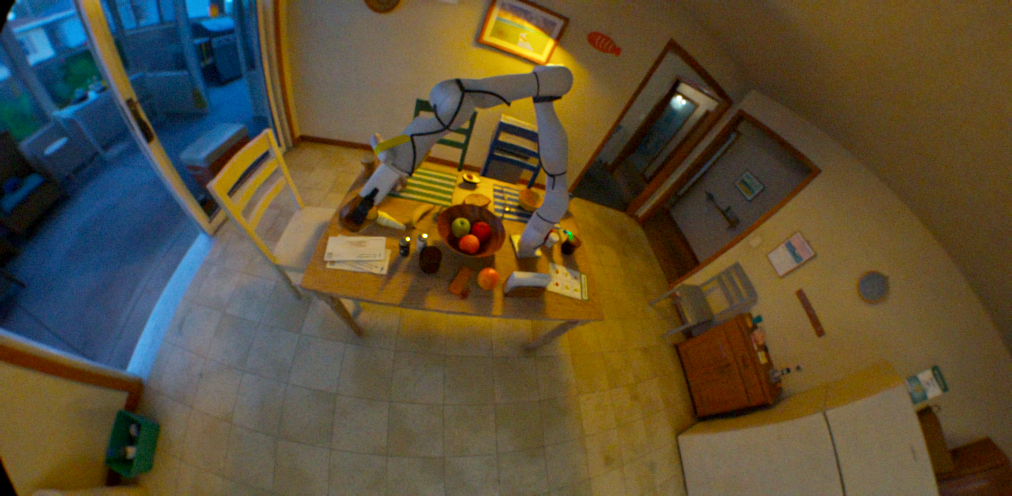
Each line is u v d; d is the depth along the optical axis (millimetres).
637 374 1683
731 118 1905
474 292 820
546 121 625
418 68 1555
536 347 1546
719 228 3068
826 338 902
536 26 1375
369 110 1764
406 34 1306
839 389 593
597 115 2054
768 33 682
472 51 1510
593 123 2126
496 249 891
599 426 1308
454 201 1060
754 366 1211
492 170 1978
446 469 881
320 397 845
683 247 3547
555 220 856
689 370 1737
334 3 946
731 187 2899
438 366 1232
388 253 766
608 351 1733
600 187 3525
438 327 1380
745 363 1277
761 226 1618
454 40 1416
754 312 1563
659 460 1226
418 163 459
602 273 2284
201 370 536
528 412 1241
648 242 3084
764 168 2360
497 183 1271
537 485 955
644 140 6927
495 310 808
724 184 3022
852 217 822
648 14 1242
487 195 1175
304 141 1813
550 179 805
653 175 4587
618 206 3370
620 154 3859
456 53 1506
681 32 1320
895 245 496
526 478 970
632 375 1662
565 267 1071
